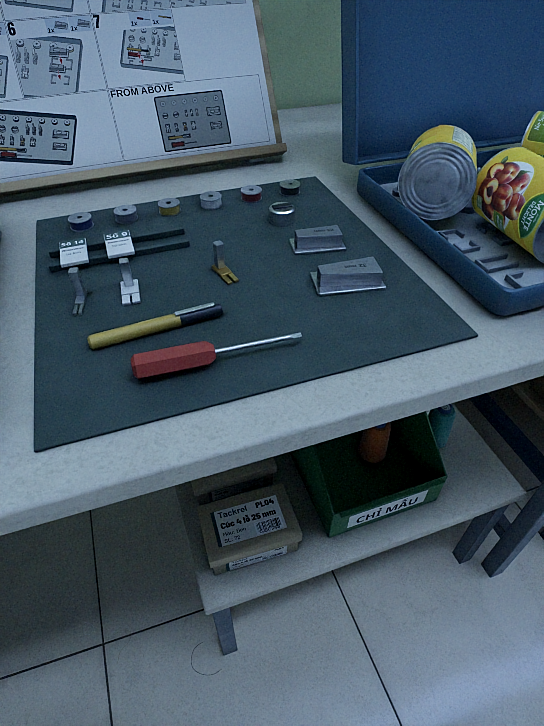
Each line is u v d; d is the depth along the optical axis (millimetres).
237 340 385
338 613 979
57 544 1091
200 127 625
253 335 390
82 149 592
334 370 360
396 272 455
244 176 626
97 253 484
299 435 328
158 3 584
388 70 554
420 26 541
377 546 775
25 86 562
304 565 754
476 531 956
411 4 527
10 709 858
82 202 576
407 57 554
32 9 549
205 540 723
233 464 325
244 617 976
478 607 983
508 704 858
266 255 478
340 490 847
